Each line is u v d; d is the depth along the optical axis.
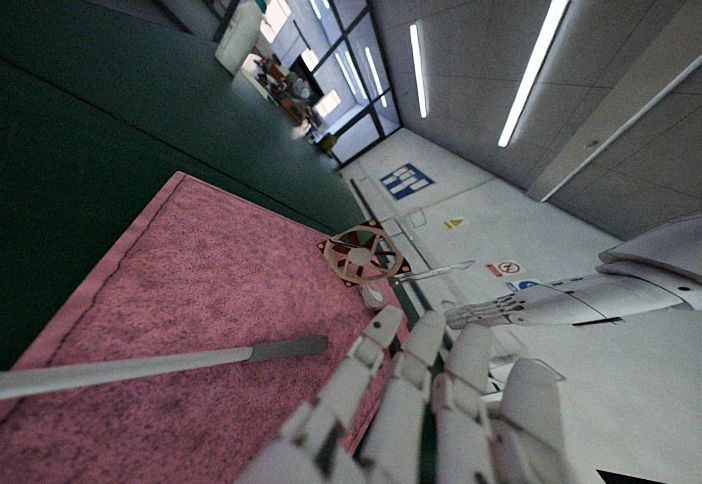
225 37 0.387
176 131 0.168
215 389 0.083
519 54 1.243
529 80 1.253
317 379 0.130
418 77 2.343
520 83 1.354
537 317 0.135
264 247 0.167
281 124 0.583
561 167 1.432
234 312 0.111
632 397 1.130
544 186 1.686
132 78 0.162
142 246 0.093
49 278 0.067
